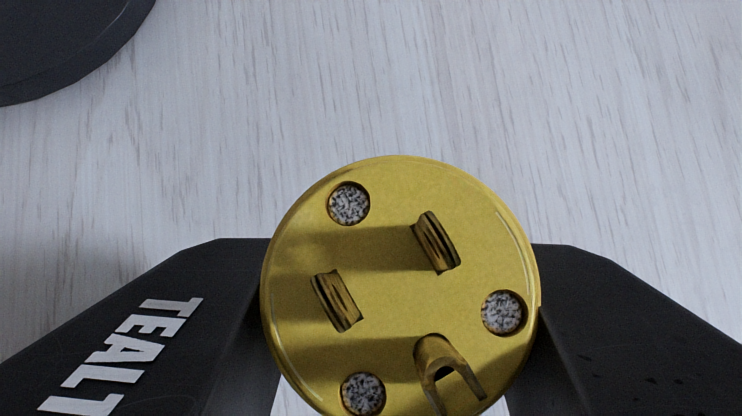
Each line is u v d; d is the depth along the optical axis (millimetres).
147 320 70
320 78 227
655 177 213
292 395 195
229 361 65
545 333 71
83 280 207
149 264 208
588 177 214
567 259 87
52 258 209
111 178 217
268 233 210
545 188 213
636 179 213
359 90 225
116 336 67
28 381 60
